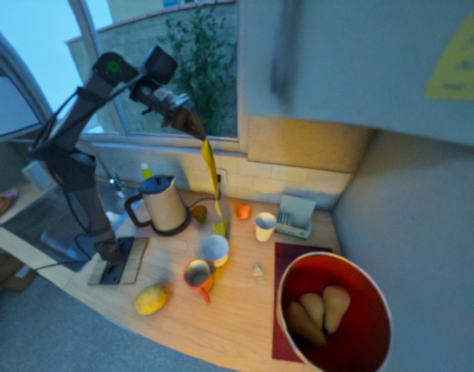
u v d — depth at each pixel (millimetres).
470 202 182
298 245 572
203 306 424
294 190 674
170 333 367
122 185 792
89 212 357
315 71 164
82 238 769
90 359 794
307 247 565
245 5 356
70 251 701
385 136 405
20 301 1002
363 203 483
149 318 392
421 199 273
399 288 285
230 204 753
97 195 357
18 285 1032
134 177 876
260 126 539
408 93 149
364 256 432
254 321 394
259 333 371
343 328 333
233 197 792
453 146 213
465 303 169
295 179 637
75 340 861
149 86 322
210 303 430
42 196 795
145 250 561
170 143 715
